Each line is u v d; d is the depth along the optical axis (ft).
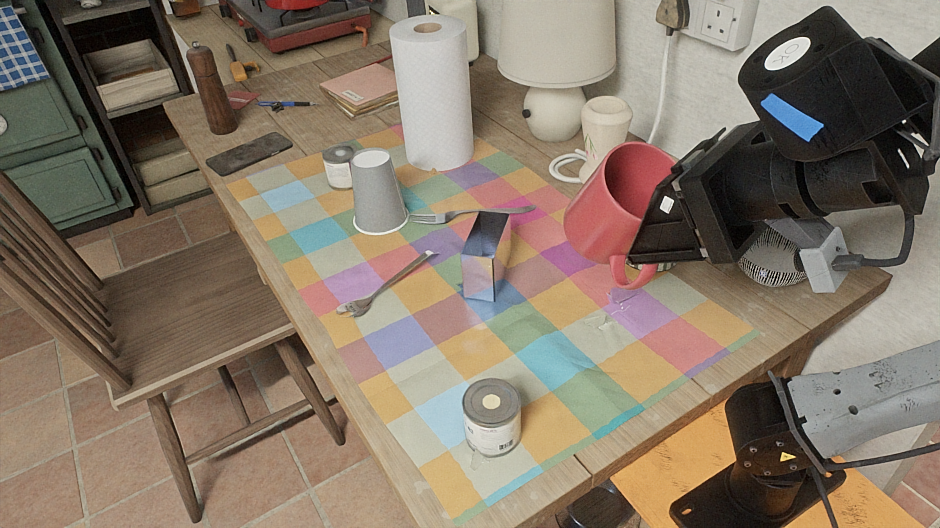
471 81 4.602
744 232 1.577
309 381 4.731
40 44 6.405
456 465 2.194
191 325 4.247
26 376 5.969
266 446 5.230
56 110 6.675
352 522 4.683
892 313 2.935
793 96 1.168
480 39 5.053
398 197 3.206
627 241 1.874
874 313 3.014
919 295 2.792
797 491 2.027
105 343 3.956
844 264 1.446
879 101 1.160
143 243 7.493
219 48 5.879
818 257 1.457
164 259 4.816
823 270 1.467
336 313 2.729
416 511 2.075
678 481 2.240
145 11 8.360
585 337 2.617
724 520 2.089
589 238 1.940
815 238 1.468
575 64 3.366
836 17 1.182
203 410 5.549
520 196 3.433
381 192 3.111
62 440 5.387
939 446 1.727
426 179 3.605
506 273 2.951
